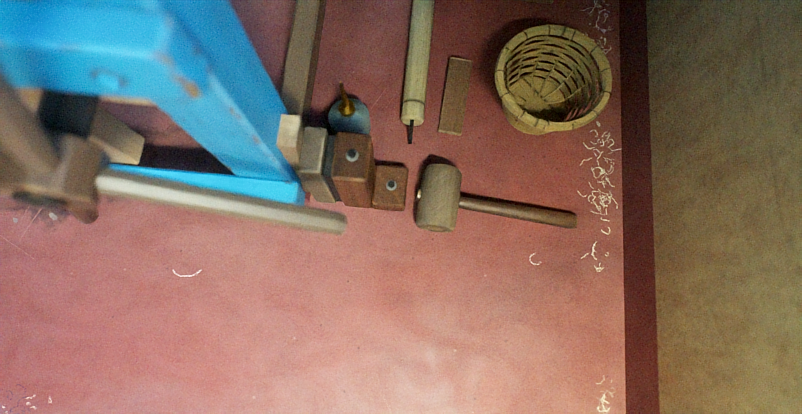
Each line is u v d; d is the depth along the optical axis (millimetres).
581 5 936
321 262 810
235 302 793
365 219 829
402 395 760
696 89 651
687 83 674
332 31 918
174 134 864
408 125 872
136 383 761
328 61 902
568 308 795
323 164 672
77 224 823
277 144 589
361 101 883
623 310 795
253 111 495
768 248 496
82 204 394
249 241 818
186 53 316
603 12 933
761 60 532
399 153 859
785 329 464
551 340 782
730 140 571
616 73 901
